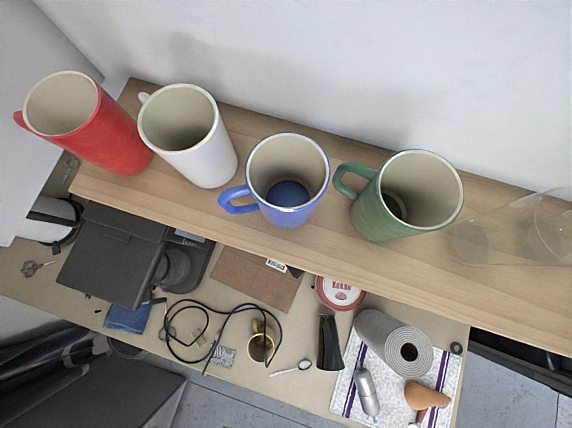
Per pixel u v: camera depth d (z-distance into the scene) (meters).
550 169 0.250
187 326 0.713
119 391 1.182
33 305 0.730
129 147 0.261
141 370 1.409
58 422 0.913
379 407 0.621
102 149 0.238
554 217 0.285
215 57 0.250
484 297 0.266
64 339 1.070
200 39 0.234
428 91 0.209
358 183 0.296
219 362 0.687
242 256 0.752
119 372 1.325
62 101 0.241
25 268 0.750
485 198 0.291
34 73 0.274
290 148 0.226
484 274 0.271
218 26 0.213
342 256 0.277
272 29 0.200
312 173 0.250
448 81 0.195
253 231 0.285
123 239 0.450
